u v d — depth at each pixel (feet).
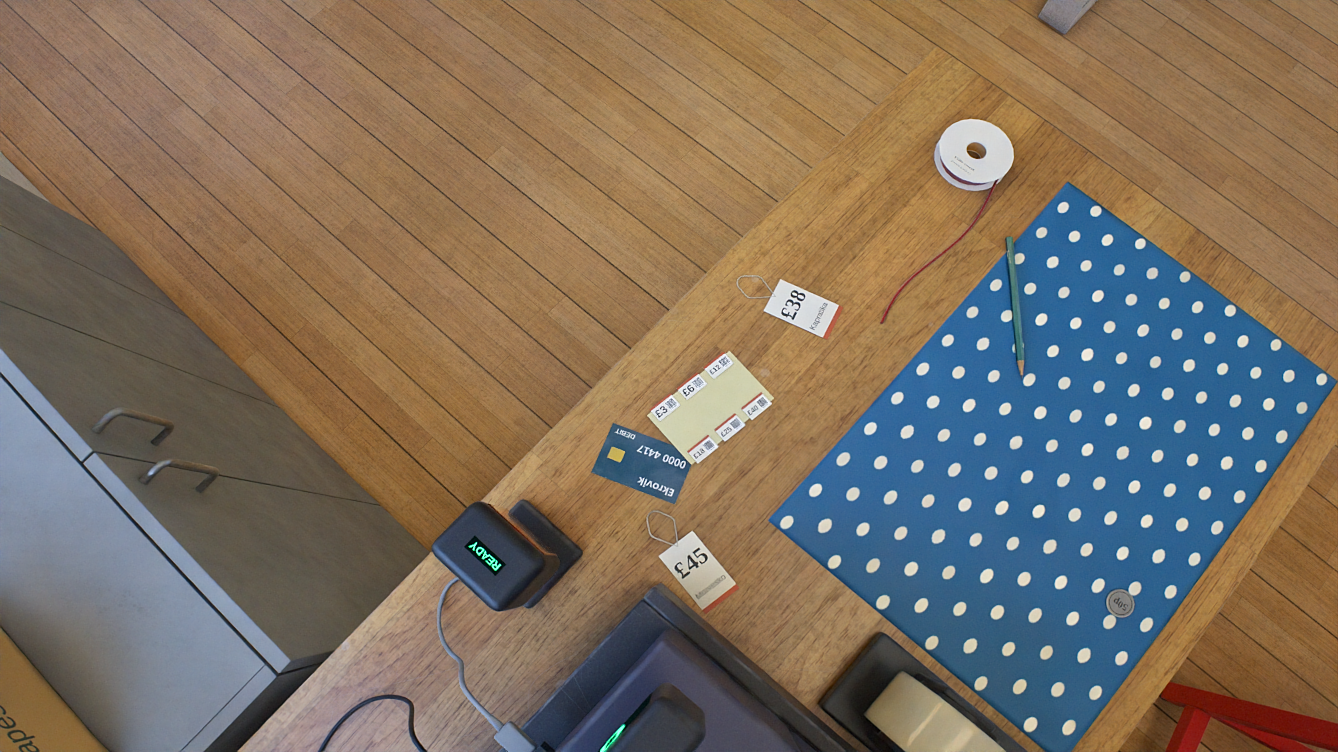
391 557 4.253
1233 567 2.284
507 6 6.327
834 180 2.596
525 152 5.987
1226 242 5.808
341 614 3.044
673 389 2.421
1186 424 2.391
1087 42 6.247
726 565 2.291
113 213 5.878
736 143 6.002
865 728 2.112
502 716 2.187
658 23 6.279
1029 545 2.302
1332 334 2.466
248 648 2.416
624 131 6.030
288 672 2.472
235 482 3.386
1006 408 2.404
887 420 2.395
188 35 6.282
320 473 4.613
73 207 5.893
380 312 5.668
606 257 5.770
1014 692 2.199
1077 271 2.517
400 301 5.689
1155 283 2.507
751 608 2.261
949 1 6.340
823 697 2.176
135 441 2.918
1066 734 2.170
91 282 4.253
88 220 5.865
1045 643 2.232
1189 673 5.042
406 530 5.036
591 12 6.308
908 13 6.308
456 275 5.738
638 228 5.826
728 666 1.875
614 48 6.220
